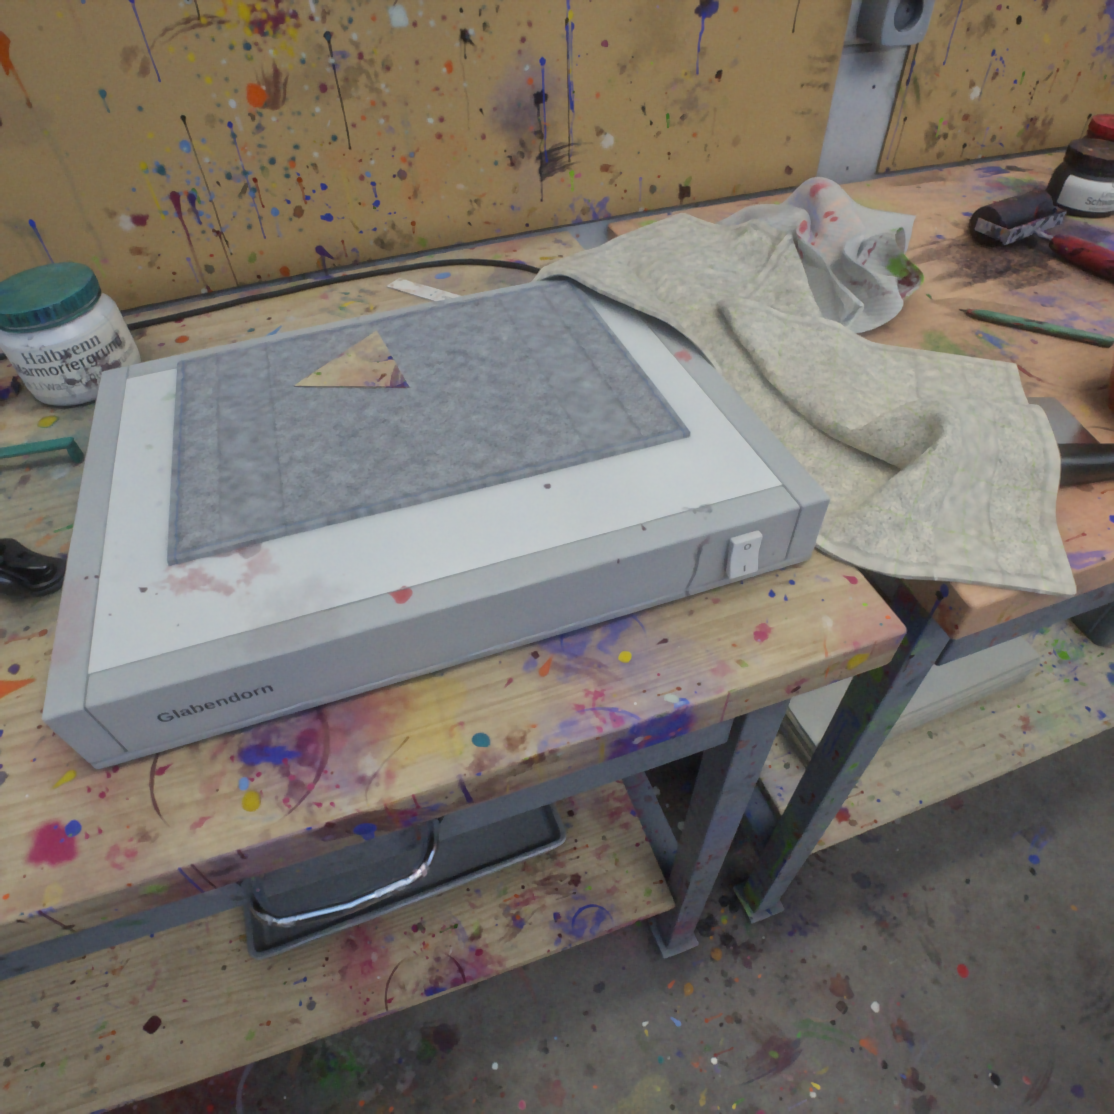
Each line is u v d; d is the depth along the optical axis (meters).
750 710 0.453
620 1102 0.955
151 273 0.751
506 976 1.069
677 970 1.065
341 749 0.407
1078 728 1.081
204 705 0.387
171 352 0.708
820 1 0.773
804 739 1.047
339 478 0.466
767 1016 1.018
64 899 0.353
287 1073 0.989
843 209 0.776
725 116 0.833
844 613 0.458
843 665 0.452
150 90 0.641
